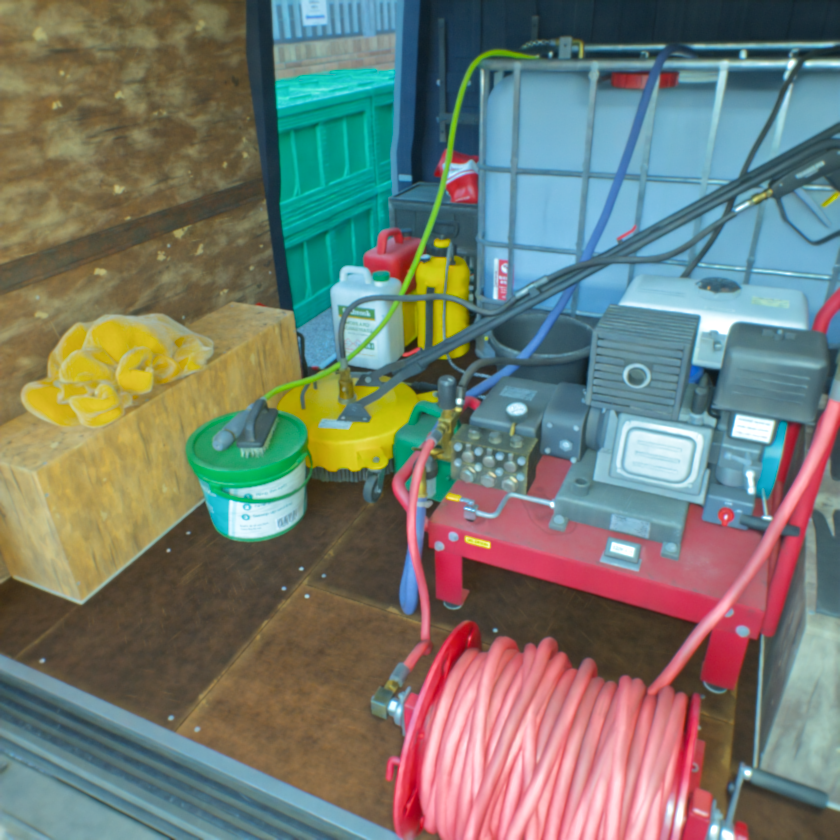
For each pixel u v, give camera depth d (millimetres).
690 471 1184
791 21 2402
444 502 1457
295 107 3865
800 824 1104
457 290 2462
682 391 1159
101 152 1649
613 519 1340
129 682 1372
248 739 1257
